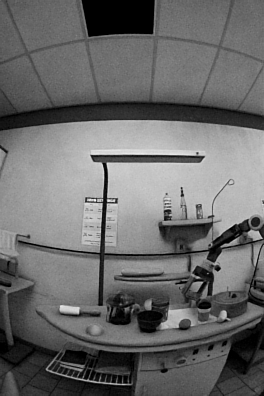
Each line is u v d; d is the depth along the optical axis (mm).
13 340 741
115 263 1167
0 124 1894
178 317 576
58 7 772
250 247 1097
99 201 1379
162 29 981
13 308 964
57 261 1184
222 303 502
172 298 1010
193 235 1213
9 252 969
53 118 1819
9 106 1781
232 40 912
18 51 1090
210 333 372
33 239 1264
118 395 322
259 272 901
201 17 803
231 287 973
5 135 1791
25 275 1123
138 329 499
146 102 1809
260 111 1634
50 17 845
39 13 785
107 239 1246
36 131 1759
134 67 1377
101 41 1119
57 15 840
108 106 1830
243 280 978
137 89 1638
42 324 917
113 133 1662
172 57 1231
